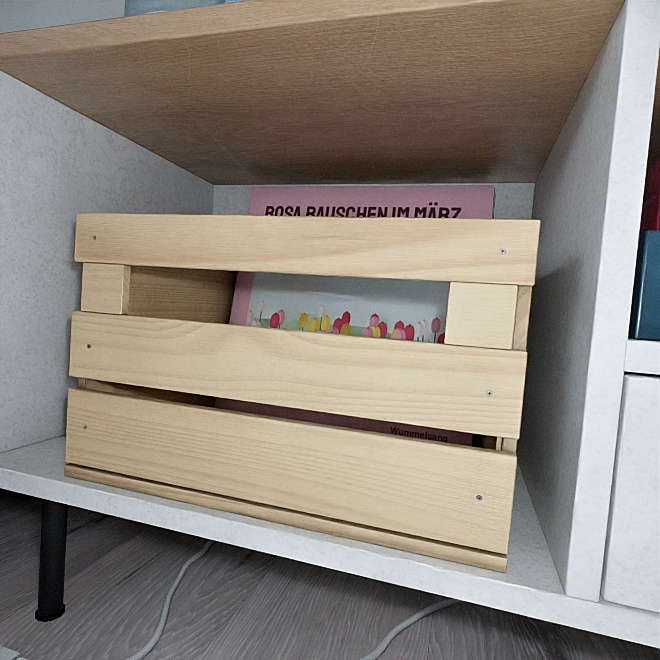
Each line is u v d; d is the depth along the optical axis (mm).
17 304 433
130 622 445
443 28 297
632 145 253
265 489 334
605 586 264
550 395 367
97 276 373
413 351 301
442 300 532
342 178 647
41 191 447
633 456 257
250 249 333
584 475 265
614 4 263
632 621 260
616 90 258
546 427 372
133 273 435
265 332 331
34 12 889
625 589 260
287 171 633
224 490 344
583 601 267
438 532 299
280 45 330
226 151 569
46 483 381
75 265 493
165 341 356
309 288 580
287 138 510
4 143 408
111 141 525
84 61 374
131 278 433
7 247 419
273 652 420
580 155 337
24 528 604
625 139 254
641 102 252
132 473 368
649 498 256
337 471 318
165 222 353
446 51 322
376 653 420
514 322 283
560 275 371
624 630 261
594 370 262
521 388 282
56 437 490
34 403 460
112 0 836
